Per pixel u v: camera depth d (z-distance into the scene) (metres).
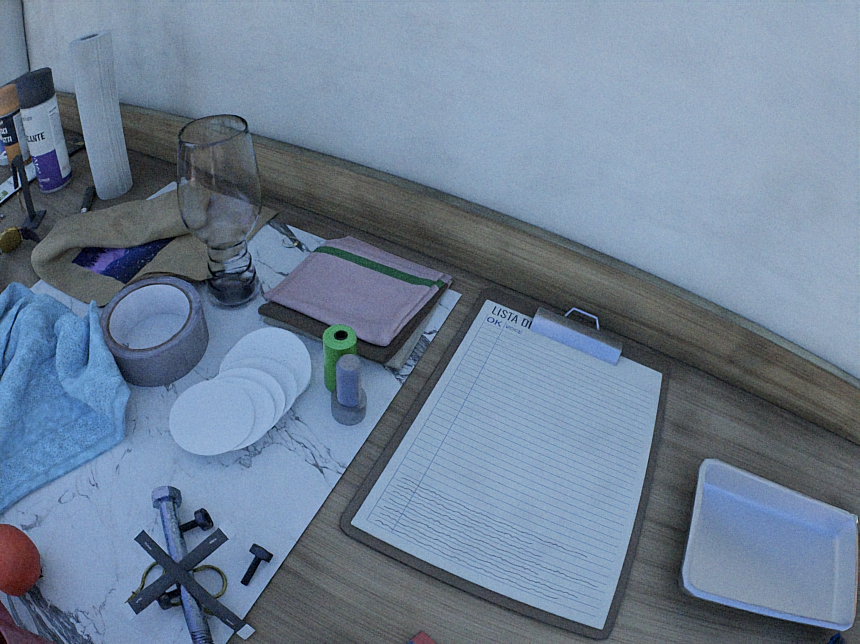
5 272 0.487
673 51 0.345
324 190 0.596
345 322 0.470
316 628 0.290
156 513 0.327
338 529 0.348
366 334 0.461
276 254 0.559
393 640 0.290
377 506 0.362
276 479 0.368
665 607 0.313
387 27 0.449
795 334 0.436
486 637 0.297
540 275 0.534
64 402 0.373
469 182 0.526
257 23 0.502
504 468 0.397
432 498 0.372
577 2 0.357
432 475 0.386
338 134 0.560
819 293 0.395
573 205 0.487
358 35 0.467
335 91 0.524
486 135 0.482
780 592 0.311
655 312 0.492
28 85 0.490
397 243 0.597
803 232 0.373
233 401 0.395
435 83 0.469
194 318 0.423
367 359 0.458
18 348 0.350
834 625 0.250
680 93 0.365
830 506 0.345
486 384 0.458
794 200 0.362
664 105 0.380
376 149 0.551
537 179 0.488
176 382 0.418
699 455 0.423
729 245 0.425
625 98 0.394
